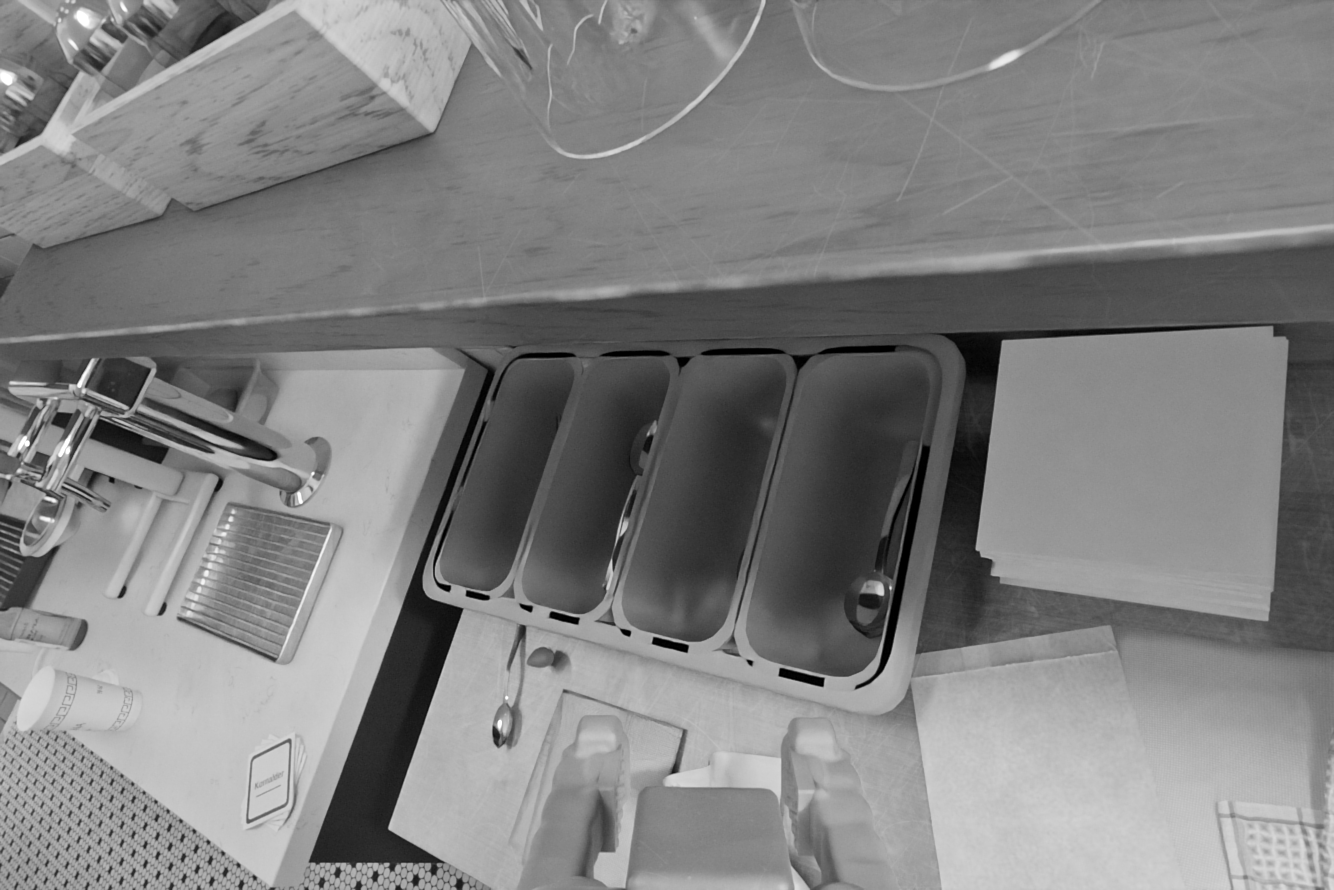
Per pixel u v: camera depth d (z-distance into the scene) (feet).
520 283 0.783
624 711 2.528
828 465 2.377
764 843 0.528
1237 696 1.736
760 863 0.507
